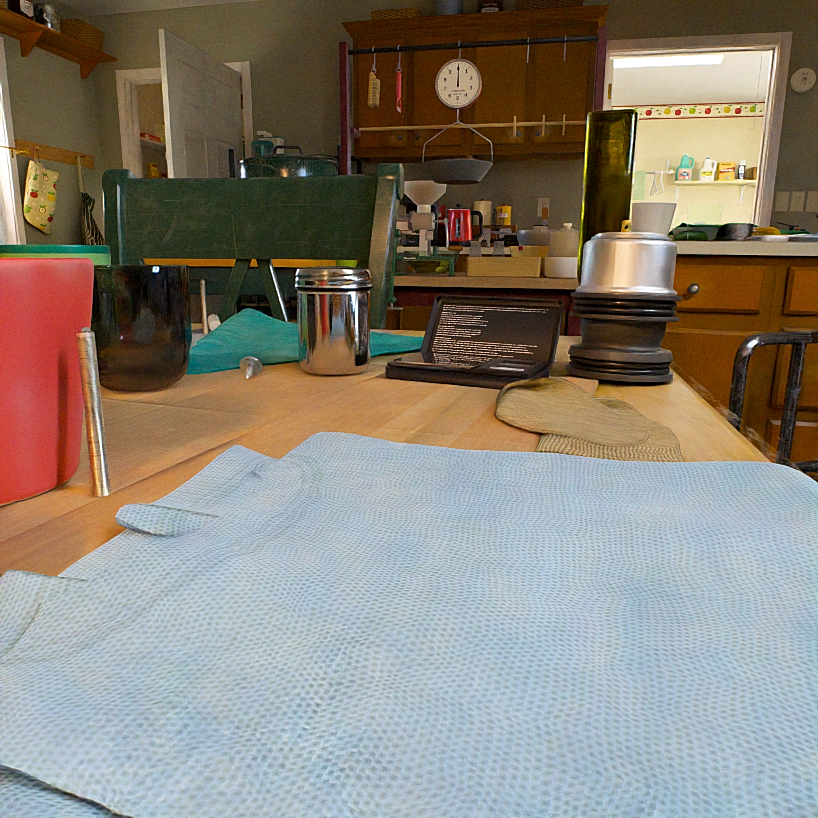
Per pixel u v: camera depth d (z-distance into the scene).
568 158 3.898
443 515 0.217
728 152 6.715
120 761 0.113
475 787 0.110
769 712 0.129
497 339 0.563
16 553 0.212
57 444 0.263
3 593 0.174
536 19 3.479
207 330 0.830
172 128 3.508
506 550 0.194
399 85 2.195
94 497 0.262
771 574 0.183
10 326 0.230
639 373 0.515
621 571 0.189
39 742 0.117
